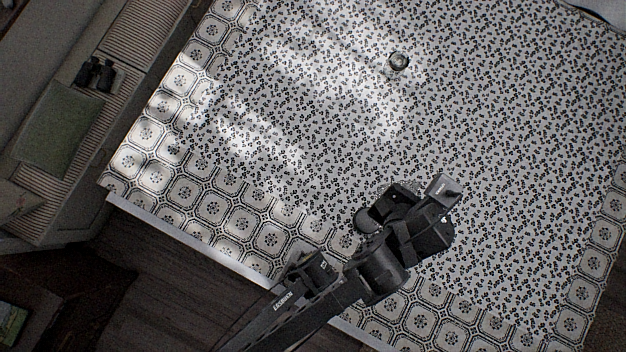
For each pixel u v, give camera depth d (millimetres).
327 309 463
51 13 1353
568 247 985
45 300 1190
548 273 972
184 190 978
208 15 1063
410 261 477
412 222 469
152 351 1758
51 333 1323
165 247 1839
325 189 990
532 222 993
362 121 1024
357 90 1039
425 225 459
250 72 1038
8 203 1244
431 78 1052
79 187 1472
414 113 1033
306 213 978
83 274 1470
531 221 993
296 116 1021
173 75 1030
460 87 1050
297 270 760
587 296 966
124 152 990
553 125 1040
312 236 969
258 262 954
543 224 993
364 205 986
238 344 640
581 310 959
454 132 1028
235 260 956
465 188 1002
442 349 933
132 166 984
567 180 1015
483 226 987
